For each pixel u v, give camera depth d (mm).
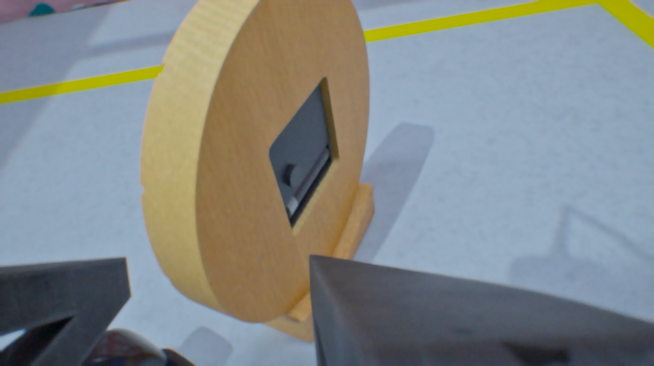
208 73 146
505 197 310
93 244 340
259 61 164
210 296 172
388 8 547
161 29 611
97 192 383
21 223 370
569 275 261
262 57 165
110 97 498
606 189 301
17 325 69
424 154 353
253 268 193
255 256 192
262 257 198
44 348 75
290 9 176
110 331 215
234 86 154
